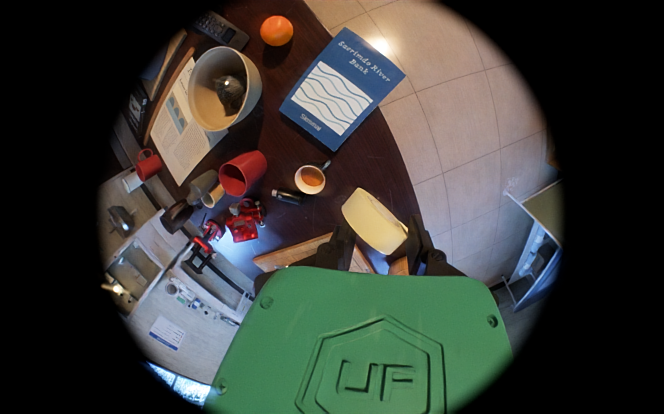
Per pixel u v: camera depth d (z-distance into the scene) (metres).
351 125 0.284
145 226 1.331
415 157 0.990
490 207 1.058
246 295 2.816
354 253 0.491
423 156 0.973
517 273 1.242
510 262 1.416
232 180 0.349
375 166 0.348
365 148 0.328
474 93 0.624
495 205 1.033
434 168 1.002
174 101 0.273
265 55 0.225
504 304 1.430
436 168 0.999
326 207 0.430
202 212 0.530
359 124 0.301
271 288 0.057
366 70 0.217
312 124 0.293
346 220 0.118
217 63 0.189
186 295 1.565
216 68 0.199
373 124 0.296
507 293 1.503
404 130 0.902
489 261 1.450
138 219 1.407
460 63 0.541
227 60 0.193
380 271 0.557
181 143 0.356
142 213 1.489
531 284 1.232
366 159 0.342
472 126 0.756
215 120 0.259
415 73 0.671
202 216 0.545
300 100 0.266
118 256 0.874
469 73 0.559
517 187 0.873
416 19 0.448
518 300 1.282
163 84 0.240
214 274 2.408
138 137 0.334
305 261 0.096
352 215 0.111
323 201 0.421
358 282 0.057
